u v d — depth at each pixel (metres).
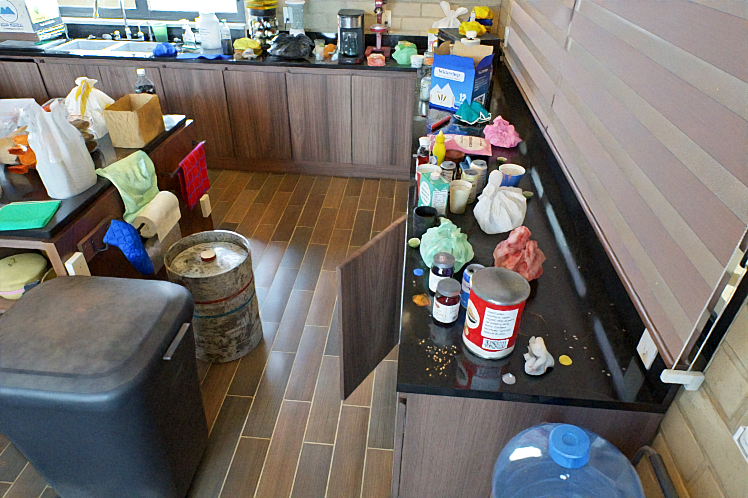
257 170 4.172
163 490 1.647
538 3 2.399
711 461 0.963
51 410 1.324
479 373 1.185
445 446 1.275
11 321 1.458
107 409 1.305
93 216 1.868
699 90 0.995
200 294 2.158
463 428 1.226
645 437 1.185
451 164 1.919
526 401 1.149
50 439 1.432
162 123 2.431
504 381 1.159
